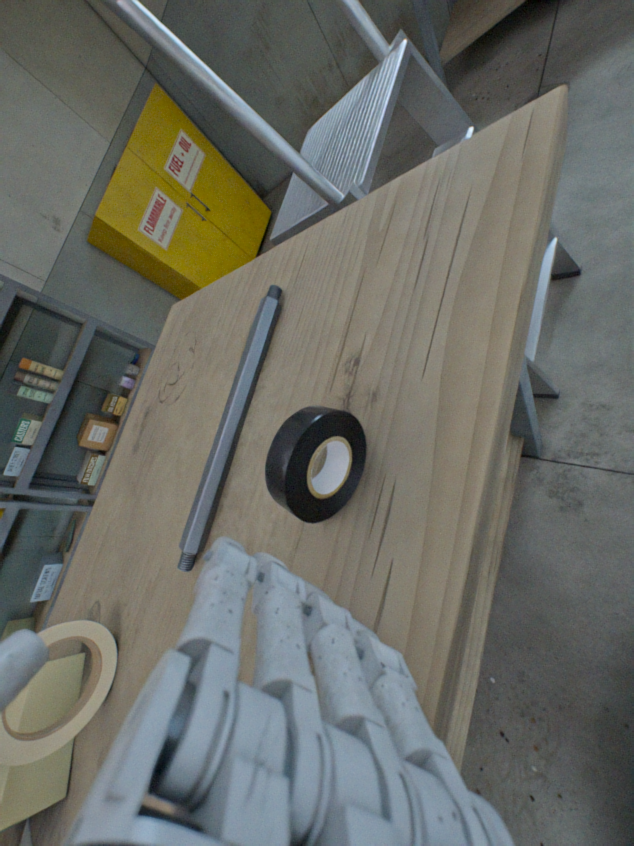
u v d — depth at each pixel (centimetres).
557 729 62.2
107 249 207.0
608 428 70.9
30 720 33.7
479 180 19.3
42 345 194.7
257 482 25.8
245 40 185.9
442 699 12.7
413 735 6.6
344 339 23.7
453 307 17.8
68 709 36.2
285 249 36.5
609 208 84.9
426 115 56.7
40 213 186.6
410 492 16.1
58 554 199.9
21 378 168.5
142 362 211.7
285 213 59.1
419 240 21.4
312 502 15.6
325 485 17.3
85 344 176.8
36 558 205.7
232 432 28.8
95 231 188.6
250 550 23.7
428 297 19.3
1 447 186.5
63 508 178.6
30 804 30.1
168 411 48.3
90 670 37.9
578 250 87.1
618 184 85.2
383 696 7.6
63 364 203.6
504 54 131.5
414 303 19.9
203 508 27.5
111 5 30.4
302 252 33.2
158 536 36.4
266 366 30.9
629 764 55.0
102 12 193.4
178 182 202.4
